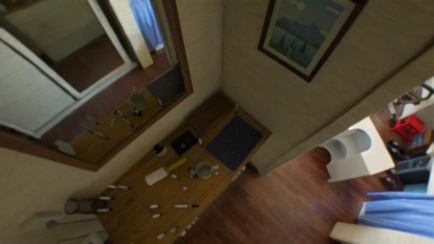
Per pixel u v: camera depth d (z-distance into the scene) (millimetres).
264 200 1624
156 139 909
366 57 379
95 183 728
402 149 1821
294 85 633
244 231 1495
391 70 351
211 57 789
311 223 1521
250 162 1735
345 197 1627
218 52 804
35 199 501
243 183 1698
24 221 515
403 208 1089
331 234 1449
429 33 261
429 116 1737
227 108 990
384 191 1643
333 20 376
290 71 602
